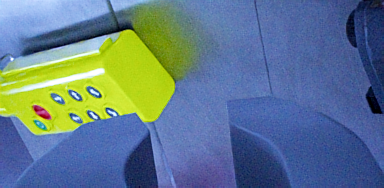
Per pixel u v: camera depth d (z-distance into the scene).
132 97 0.611
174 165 0.748
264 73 0.583
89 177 0.156
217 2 0.549
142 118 0.620
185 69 0.626
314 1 0.506
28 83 0.668
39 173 0.163
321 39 0.528
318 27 0.521
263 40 0.557
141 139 0.176
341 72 0.543
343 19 0.505
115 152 0.169
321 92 0.569
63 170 0.163
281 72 0.573
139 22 0.608
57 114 0.681
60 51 0.652
